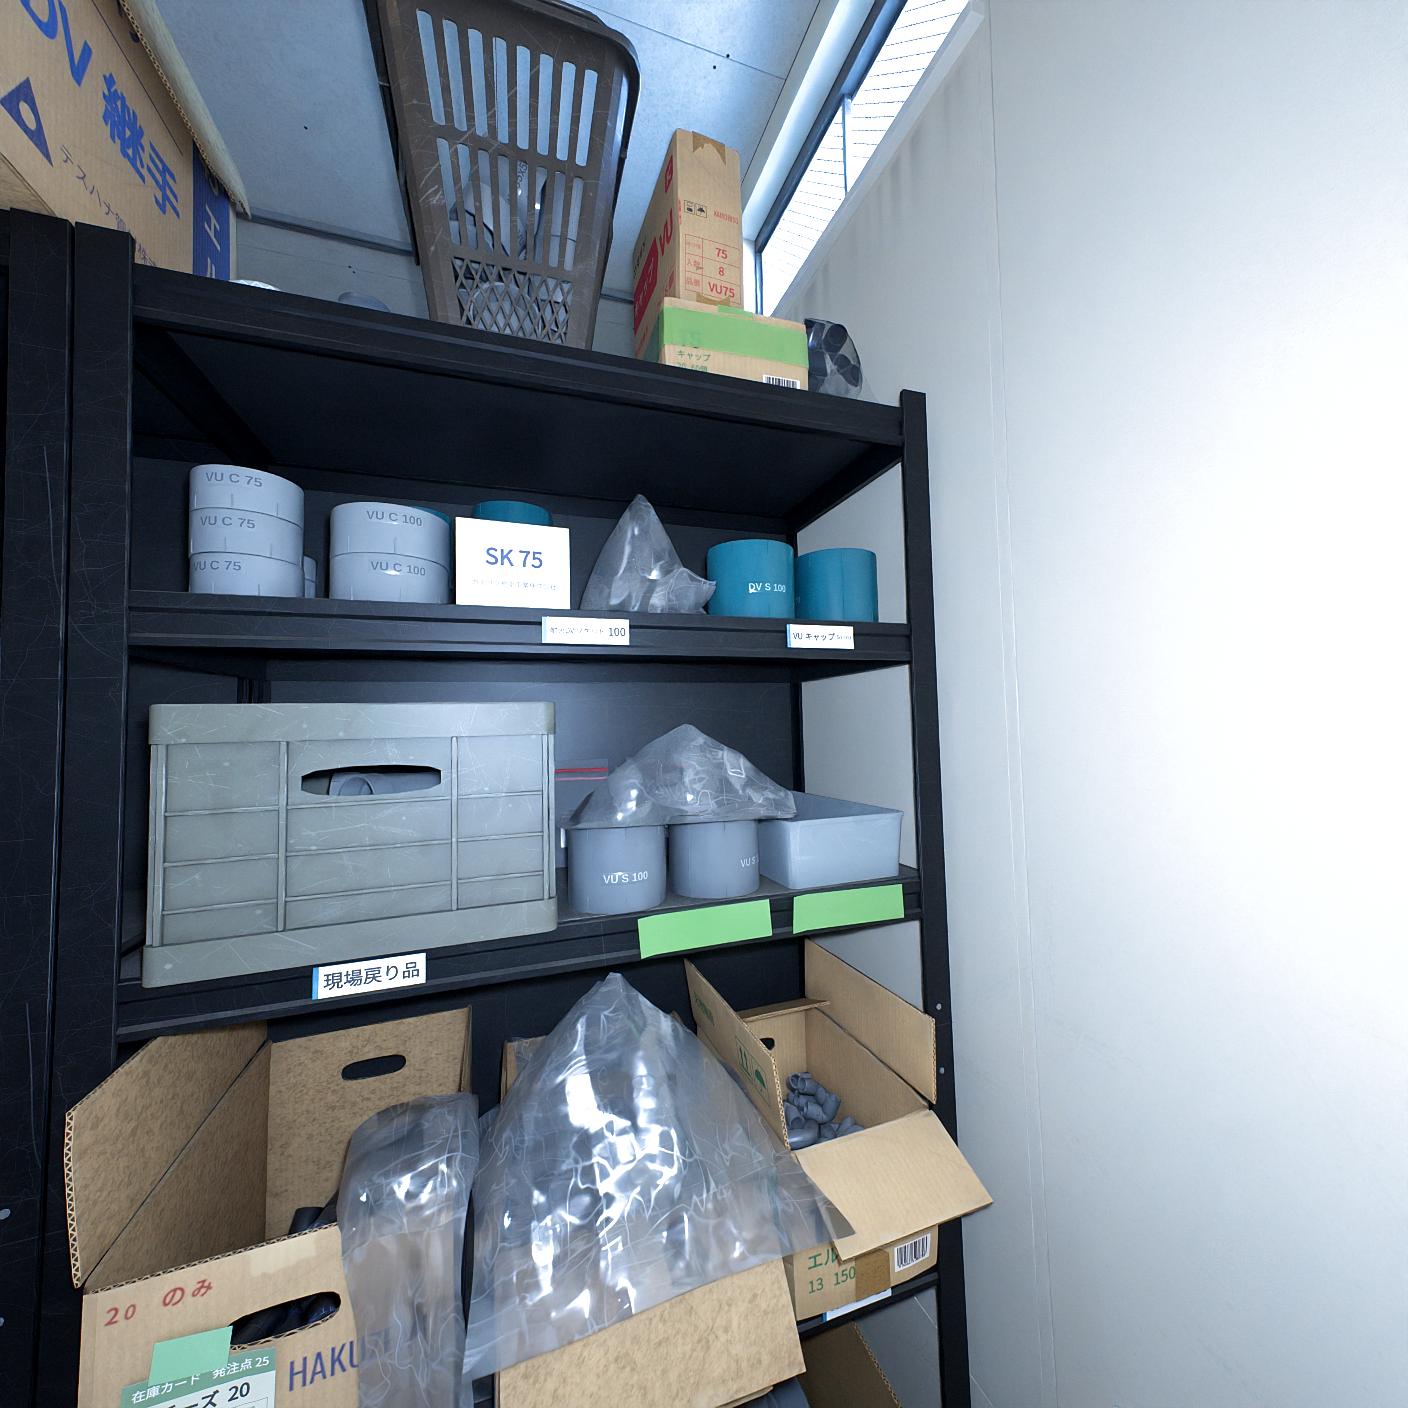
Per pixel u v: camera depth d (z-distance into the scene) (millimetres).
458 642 651
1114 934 640
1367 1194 458
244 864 564
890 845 842
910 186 951
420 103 681
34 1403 515
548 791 657
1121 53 631
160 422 892
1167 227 587
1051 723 710
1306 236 488
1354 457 460
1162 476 591
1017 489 755
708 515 1223
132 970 570
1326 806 476
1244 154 528
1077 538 677
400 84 681
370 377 747
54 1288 517
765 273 1663
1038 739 728
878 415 849
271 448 925
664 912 709
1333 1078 475
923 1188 687
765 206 1578
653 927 701
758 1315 567
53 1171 520
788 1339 561
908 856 963
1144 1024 611
